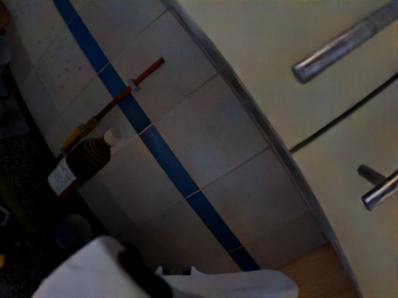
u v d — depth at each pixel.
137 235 0.609
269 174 0.497
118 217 0.610
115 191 0.590
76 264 0.074
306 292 0.397
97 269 0.073
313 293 0.382
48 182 0.483
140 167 0.557
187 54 0.475
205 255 0.579
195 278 0.179
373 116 0.133
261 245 0.539
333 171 0.148
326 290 0.365
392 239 0.147
